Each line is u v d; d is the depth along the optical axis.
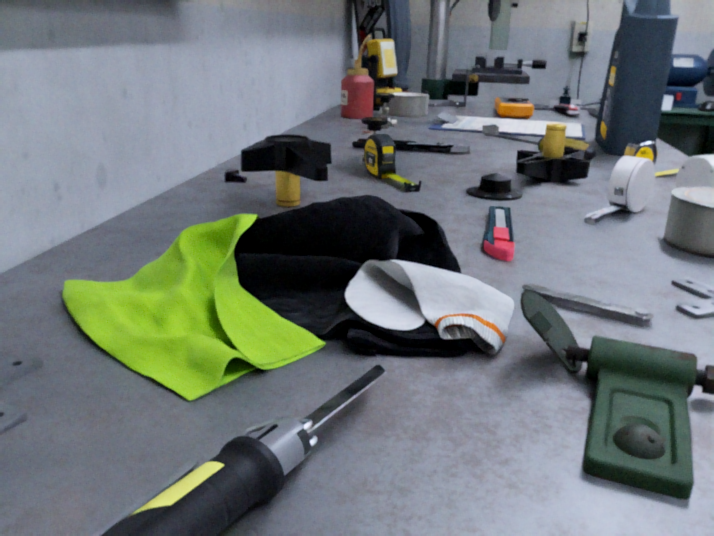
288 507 0.280
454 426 0.341
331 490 0.291
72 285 0.485
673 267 0.586
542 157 0.910
